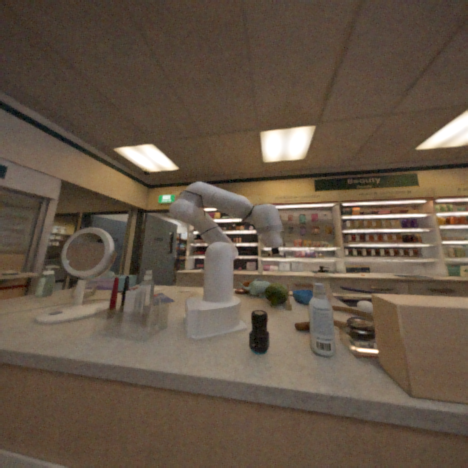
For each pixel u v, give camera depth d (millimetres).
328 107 1394
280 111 1437
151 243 2946
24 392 283
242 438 219
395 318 227
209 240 557
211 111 1443
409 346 213
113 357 278
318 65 1085
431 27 900
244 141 1823
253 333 300
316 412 211
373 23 887
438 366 204
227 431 224
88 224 2975
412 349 212
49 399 273
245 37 945
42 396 276
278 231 418
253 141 1822
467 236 1910
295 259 1969
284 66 1093
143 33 933
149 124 1593
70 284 2698
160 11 850
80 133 1722
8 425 277
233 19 876
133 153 2052
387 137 1743
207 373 242
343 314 488
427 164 2139
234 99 1330
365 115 1470
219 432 225
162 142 1850
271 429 216
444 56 1031
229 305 386
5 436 274
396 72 1123
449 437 187
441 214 1839
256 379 231
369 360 275
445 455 185
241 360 273
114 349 301
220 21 884
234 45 985
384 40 956
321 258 1923
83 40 967
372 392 211
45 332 363
